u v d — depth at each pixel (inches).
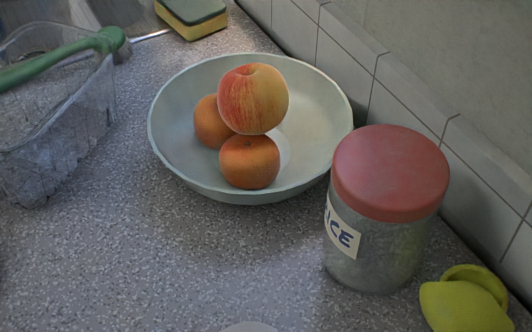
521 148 19.75
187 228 23.01
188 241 22.60
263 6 31.84
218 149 24.88
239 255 22.18
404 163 18.56
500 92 19.70
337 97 25.04
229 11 33.18
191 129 25.75
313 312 20.58
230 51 30.67
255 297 20.98
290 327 20.19
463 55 20.65
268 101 22.18
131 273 21.61
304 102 26.55
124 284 21.29
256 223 23.20
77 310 20.56
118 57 29.46
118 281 21.38
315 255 22.20
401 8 22.75
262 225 23.13
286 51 33.02
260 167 22.67
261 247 22.43
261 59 26.77
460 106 21.78
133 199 23.98
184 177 21.63
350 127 23.44
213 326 20.20
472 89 20.87
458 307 18.90
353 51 25.58
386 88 24.37
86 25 43.76
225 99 22.44
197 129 24.68
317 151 24.83
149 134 23.10
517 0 17.64
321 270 21.75
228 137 24.34
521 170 19.87
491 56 19.47
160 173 24.94
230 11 33.18
